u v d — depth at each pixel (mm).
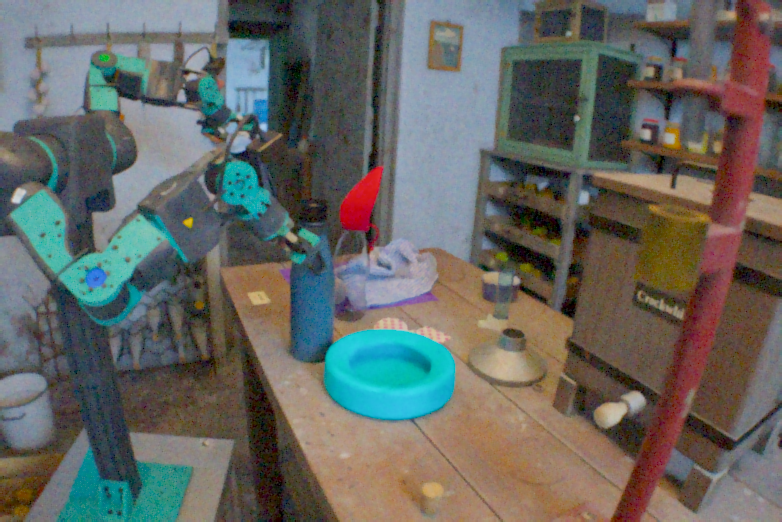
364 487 520
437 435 617
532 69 2289
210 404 1983
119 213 1950
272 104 4704
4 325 1838
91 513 813
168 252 519
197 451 1055
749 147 276
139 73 898
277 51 4362
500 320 915
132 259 495
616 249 559
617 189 545
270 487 1308
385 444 596
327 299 753
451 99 2479
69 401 1864
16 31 1536
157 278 545
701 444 454
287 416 641
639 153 2166
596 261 590
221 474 992
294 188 3623
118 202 1934
